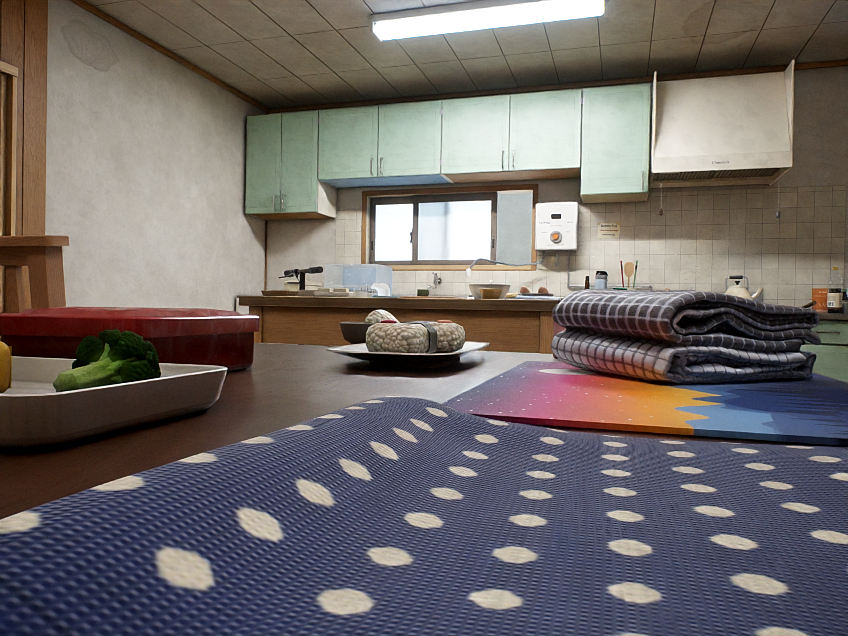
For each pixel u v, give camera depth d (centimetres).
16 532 8.9
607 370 53.1
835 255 427.8
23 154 328.1
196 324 48.4
